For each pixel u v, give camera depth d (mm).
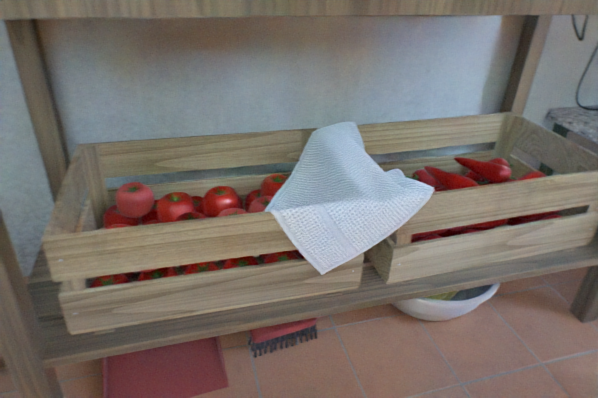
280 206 867
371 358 954
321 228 733
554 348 997
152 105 1004
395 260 829
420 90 1175
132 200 877
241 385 886
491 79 1219
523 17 1151
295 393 876
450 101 1218
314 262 768
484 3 597
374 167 851
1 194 1009
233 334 994
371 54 1087
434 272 880
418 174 1069
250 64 1018
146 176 1084
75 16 475
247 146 983
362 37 1060
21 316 628
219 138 957
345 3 546
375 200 754
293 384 893
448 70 1168
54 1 463
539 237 926
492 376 929
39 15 466
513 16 1142
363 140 1055
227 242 712
